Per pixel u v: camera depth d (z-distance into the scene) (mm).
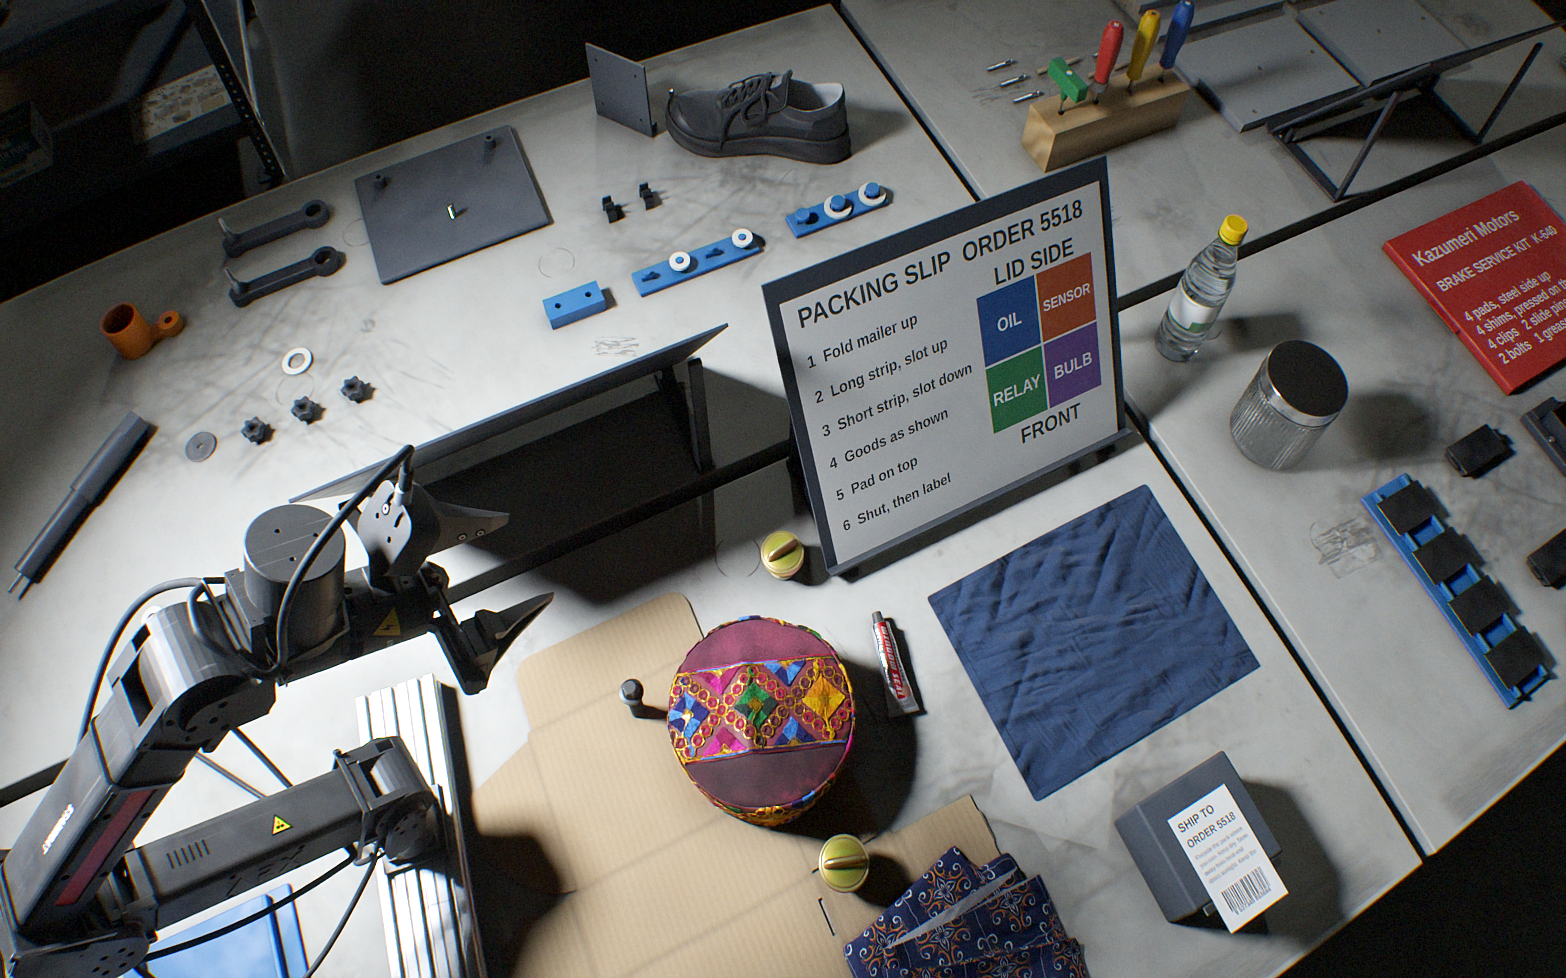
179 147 2400
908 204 1400
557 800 980
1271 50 1588
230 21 2656
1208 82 1536
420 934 889
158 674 539
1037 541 1139
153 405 1205
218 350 1249
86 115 2466
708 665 978
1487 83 1613
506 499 1150
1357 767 1015
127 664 550
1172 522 1156
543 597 715
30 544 1104
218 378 1227
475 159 1410
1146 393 1247
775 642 990
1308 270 1363
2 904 553
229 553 1107
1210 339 1294
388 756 834
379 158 1427
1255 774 1011
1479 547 1150
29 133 2271
